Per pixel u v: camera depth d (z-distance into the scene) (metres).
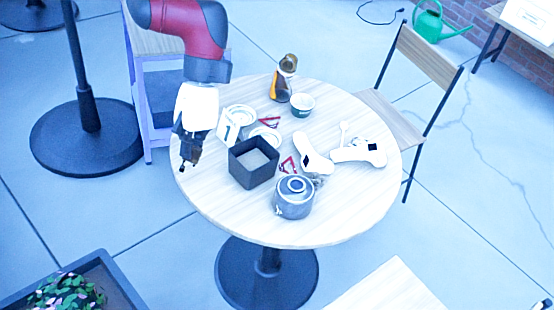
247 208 1.251
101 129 2.169
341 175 1.410
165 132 2.141
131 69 2.255
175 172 1.278
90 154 2.073
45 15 2.689
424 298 1.506
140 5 0.983
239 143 1.283
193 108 1.071
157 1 0.996
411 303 1.483
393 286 1.510
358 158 1.417
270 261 1.847
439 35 3.476
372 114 1.639
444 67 1.885
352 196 1.363
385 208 1.361
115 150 2.121
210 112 1.123
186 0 1.029
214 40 1.050
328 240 1.241
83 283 1.276
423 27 3.452
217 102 1.139
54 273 1.334
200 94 1.079
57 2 2.798
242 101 1.532
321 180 1.355
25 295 1.277
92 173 2.043
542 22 2.897
